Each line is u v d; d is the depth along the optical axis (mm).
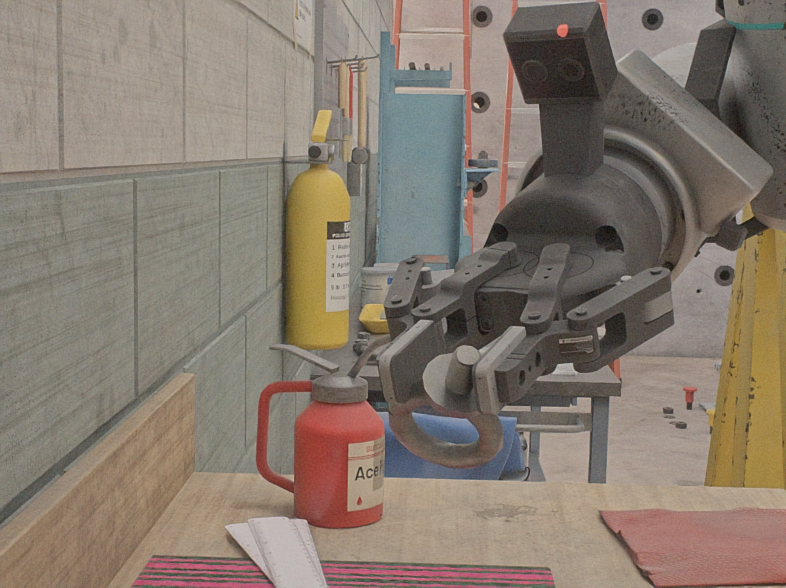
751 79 636
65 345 833
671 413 5659
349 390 1028
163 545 976
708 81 632
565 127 572
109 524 881
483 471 2441
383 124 4336
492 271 537
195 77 1257
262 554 931
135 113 1011
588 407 5771
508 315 531
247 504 1092
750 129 652
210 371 1382
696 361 7106
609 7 7019
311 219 1963
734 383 2029
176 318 1192
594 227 551
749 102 645
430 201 4367
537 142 7128
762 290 1805
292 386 1063
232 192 1503
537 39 547
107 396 945
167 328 1153
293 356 2206
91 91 882
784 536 1003
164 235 1130
